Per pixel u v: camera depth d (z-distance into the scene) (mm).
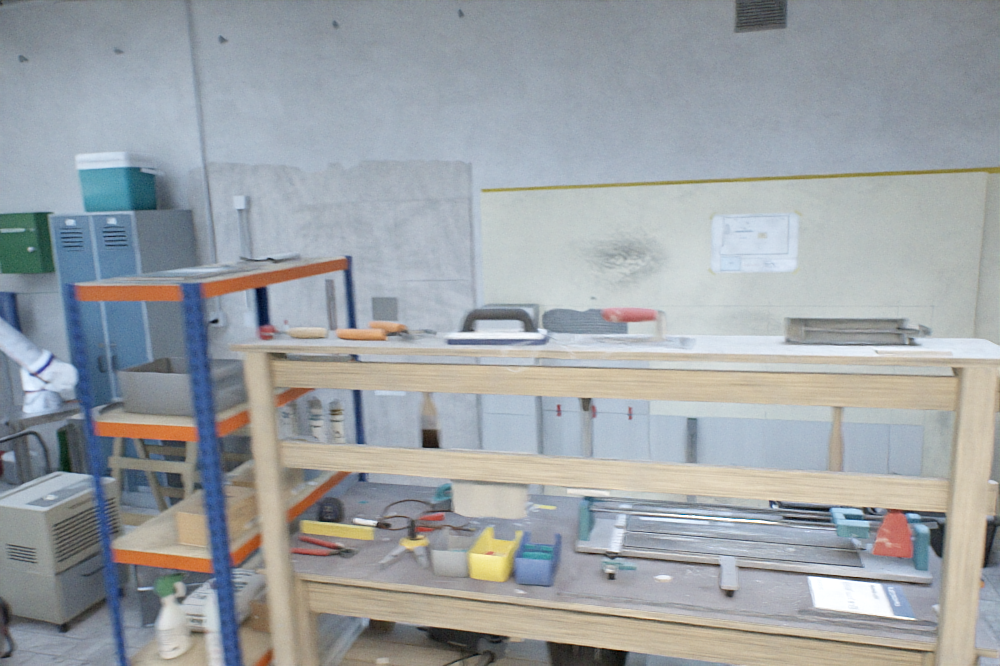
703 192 3776
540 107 3945
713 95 3707
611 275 3978
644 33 3740
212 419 1931
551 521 2261
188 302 1861
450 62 4029
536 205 4017
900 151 3532
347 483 4650
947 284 3556
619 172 3897
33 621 3295
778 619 1696
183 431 1941
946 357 1444
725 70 3671
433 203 4184
